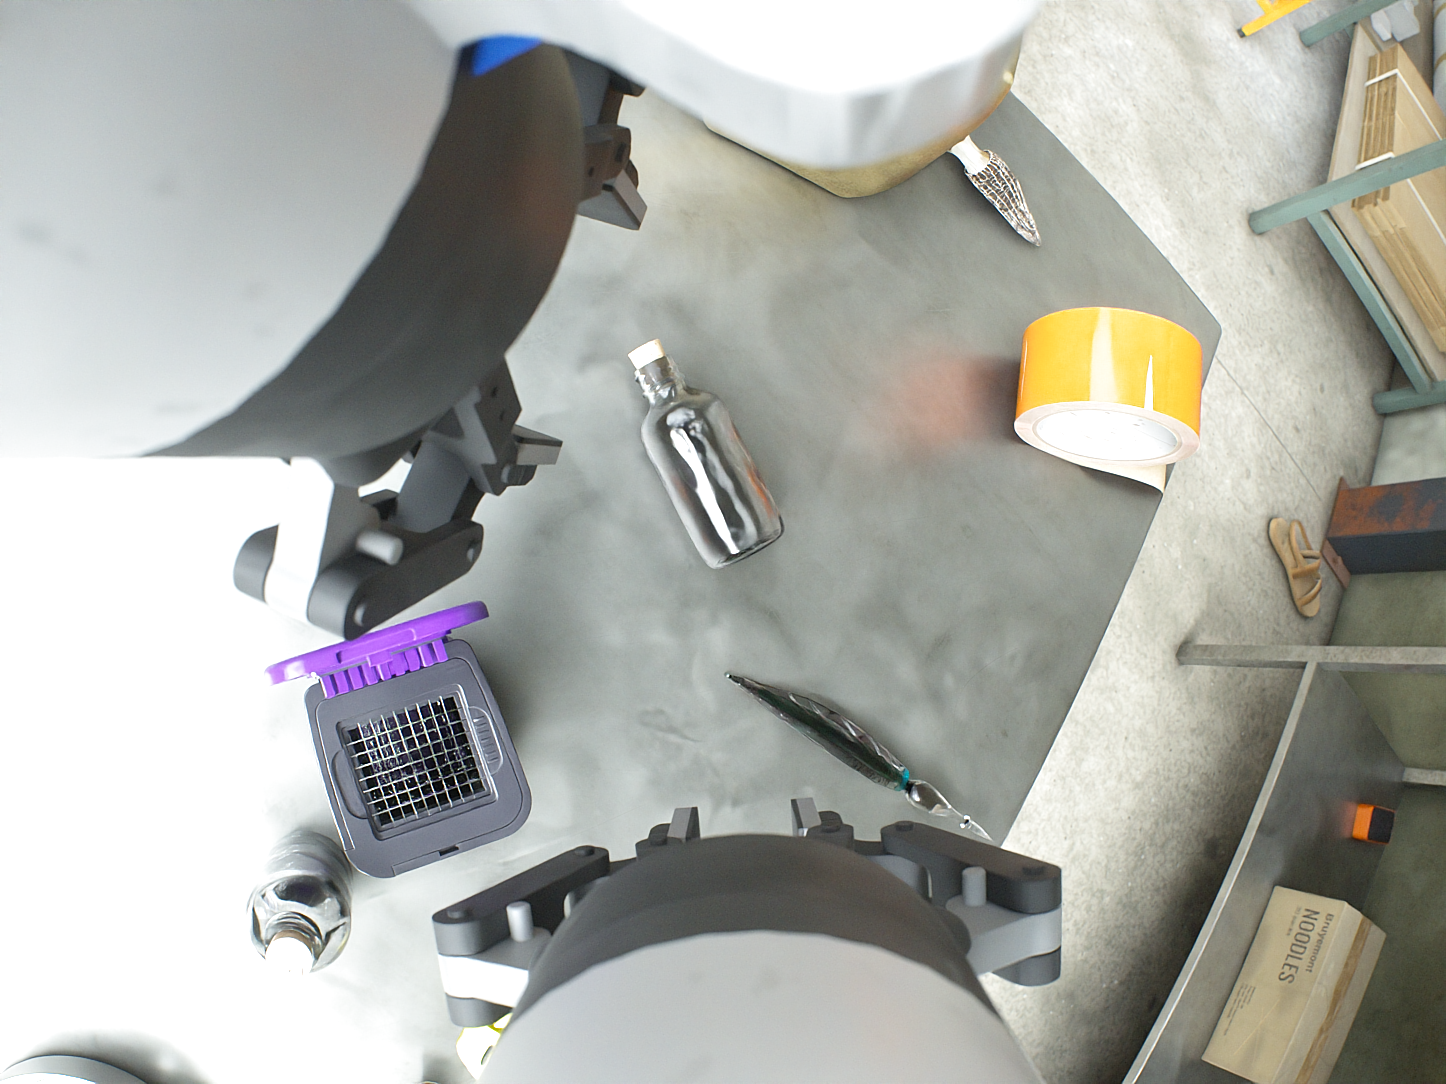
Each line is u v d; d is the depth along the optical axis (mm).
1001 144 492
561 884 195
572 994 88
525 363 380
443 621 237
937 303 465
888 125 55
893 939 98
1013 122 498
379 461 134
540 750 377
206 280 50
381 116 56
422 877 354
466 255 81
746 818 412
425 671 296
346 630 140
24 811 288
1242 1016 1109
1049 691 485
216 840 321
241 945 322
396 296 74
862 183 423
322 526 136
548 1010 88
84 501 305
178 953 310
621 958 93
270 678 223
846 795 432
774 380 426
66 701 299
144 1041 300
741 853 124
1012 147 496
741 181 423
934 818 452
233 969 319
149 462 316
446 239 76
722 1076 63
